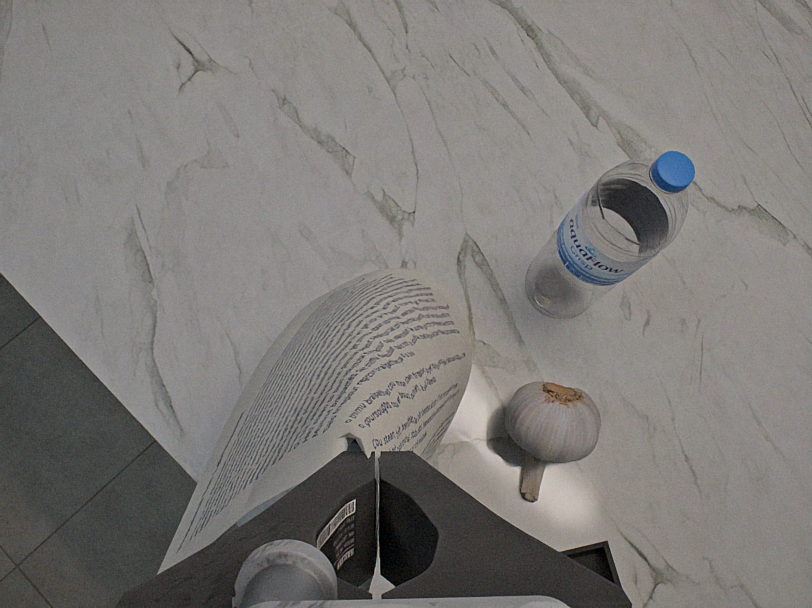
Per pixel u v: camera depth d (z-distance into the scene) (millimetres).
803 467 457
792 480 453
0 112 469
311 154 485
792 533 443
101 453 1129
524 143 507
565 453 397
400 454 187
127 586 1074
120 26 499
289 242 464
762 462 455
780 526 443
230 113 488
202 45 502
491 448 438
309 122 493
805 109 546
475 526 143
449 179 491
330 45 514
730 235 504
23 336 1171
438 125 504
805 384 475
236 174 474
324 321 325
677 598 423
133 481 1122
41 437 1126
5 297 1187
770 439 460
